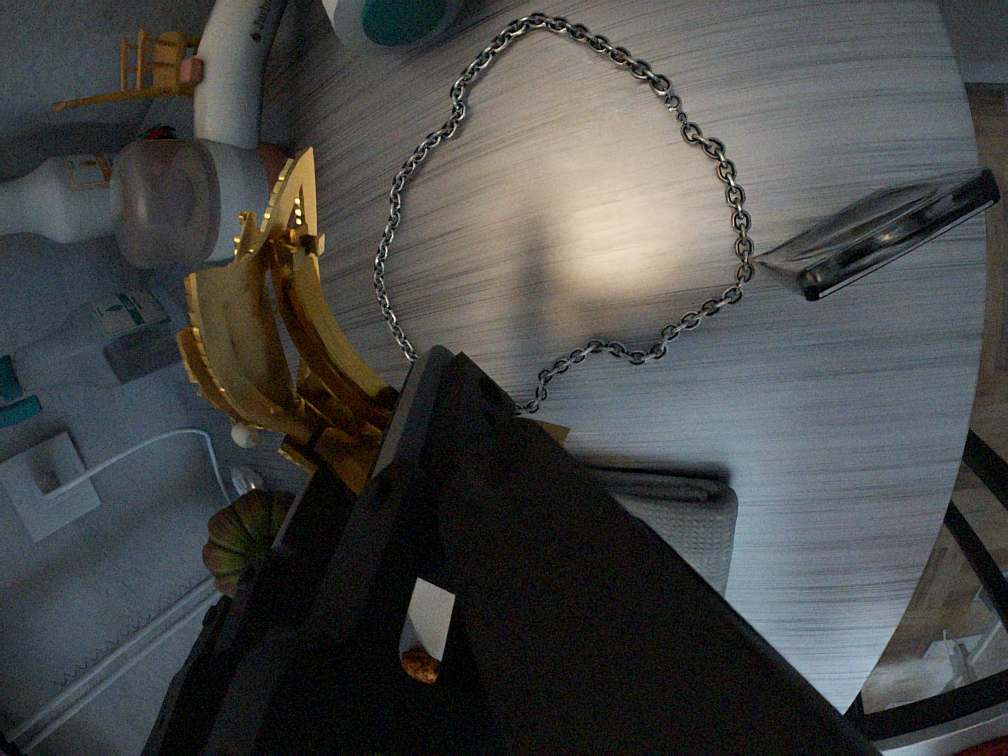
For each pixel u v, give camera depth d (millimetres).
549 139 116
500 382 161
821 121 79
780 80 79
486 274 146
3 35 69
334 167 157
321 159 158
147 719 242
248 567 59
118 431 297
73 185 171
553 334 143
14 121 134
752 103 86
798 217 93
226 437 323
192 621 328
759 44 77
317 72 141
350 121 144
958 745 141
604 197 117
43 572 202
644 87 97
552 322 141
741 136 91
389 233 153
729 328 115
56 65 122
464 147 129
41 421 227
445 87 122
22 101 125
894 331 89
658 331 126
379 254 157
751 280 103
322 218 171
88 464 265
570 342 141
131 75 182
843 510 115
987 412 576
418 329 170
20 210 148
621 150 108
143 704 245
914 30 52
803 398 111
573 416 152
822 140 81
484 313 152
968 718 141
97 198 189
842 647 132
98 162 194
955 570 706
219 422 318
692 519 124
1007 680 134
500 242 138
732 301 109
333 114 146
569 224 125
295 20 133
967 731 134
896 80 62
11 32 72
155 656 278
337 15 85
